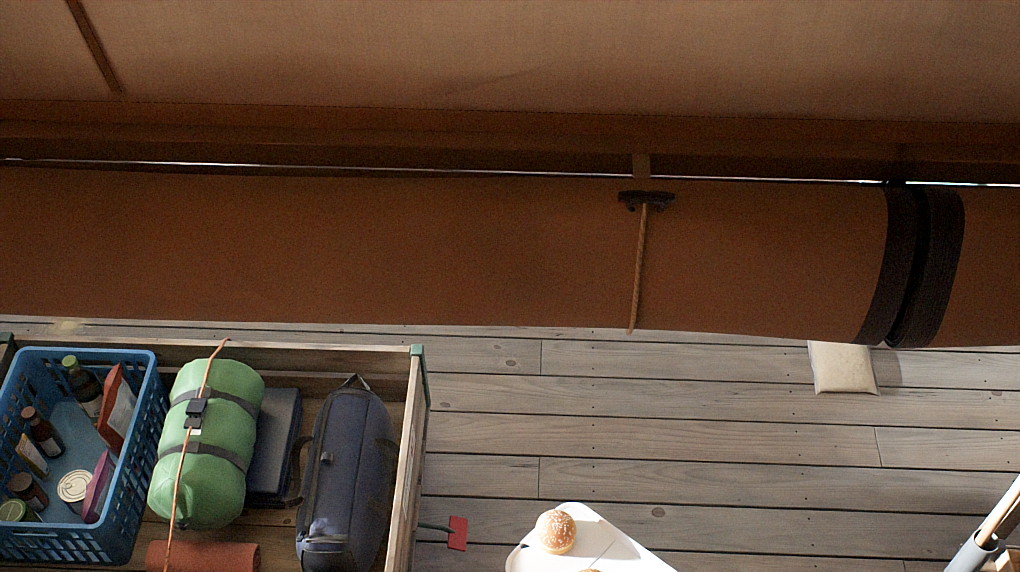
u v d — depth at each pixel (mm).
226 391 2422
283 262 836
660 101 843
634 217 802
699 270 823
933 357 3229
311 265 837
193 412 2352
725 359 3227
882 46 799
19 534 2339
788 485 2958
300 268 839
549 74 827
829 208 800
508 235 819
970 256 808
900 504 2920
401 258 832
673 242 808
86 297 868
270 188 828
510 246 825
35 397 2649
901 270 808
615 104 848
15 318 3338
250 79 845
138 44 811
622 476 2978
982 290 824
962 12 772
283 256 833
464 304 863
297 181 834
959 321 843
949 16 777
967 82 814
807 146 861
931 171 861
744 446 3037
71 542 2361
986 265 812
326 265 837
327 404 2486
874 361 3220
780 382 3176
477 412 3119
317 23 800
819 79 820
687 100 841
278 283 849
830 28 783
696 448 3033
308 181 834
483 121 868
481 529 2878
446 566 2812
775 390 3156
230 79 845
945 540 2852
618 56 813
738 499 2931
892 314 834
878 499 2930
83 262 841
